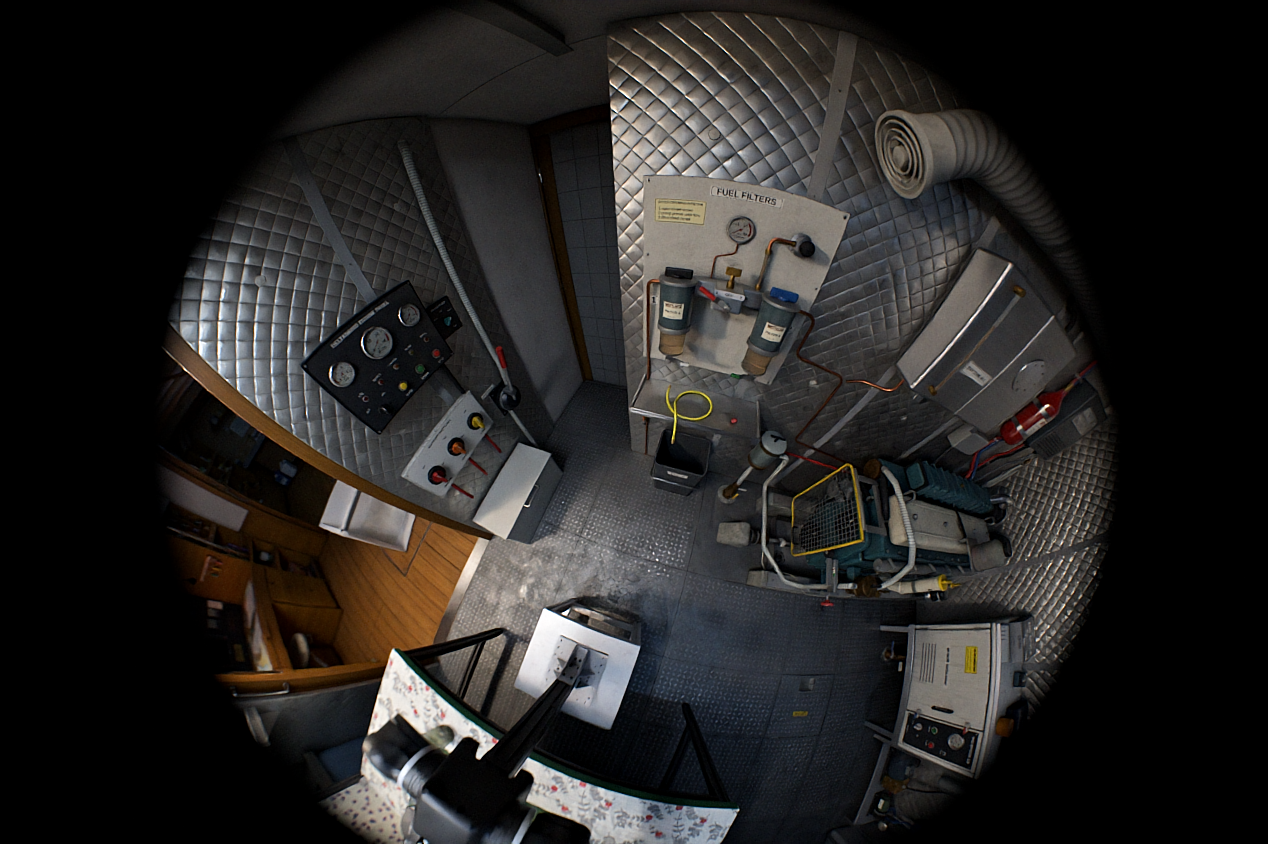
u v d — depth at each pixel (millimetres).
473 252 710
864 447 898
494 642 970
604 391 2131
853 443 912
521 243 933
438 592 1101
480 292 826
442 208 462
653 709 786
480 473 1161
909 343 449
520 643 987
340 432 414
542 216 962
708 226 465
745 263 517
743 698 779
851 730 462
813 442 1026
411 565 1177
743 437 855
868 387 657
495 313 961
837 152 186
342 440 424
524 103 308
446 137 284
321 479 1524
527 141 567
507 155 545
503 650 948
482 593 1140
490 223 706
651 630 1062
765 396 919
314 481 1496
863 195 235
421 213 405
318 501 1348
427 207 394
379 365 475
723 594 1160
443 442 851
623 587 1210
